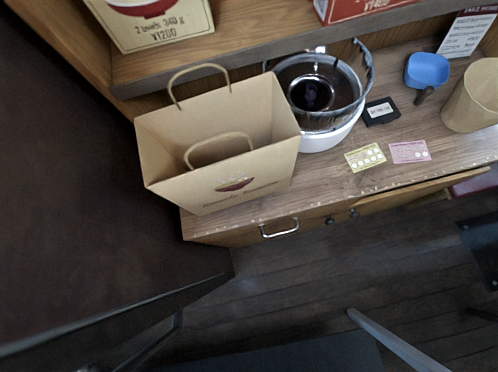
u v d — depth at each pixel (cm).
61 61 34.1
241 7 40.5
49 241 25.0
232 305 133.8
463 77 49.4
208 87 68.7
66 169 30.0
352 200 62.1
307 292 131.3
